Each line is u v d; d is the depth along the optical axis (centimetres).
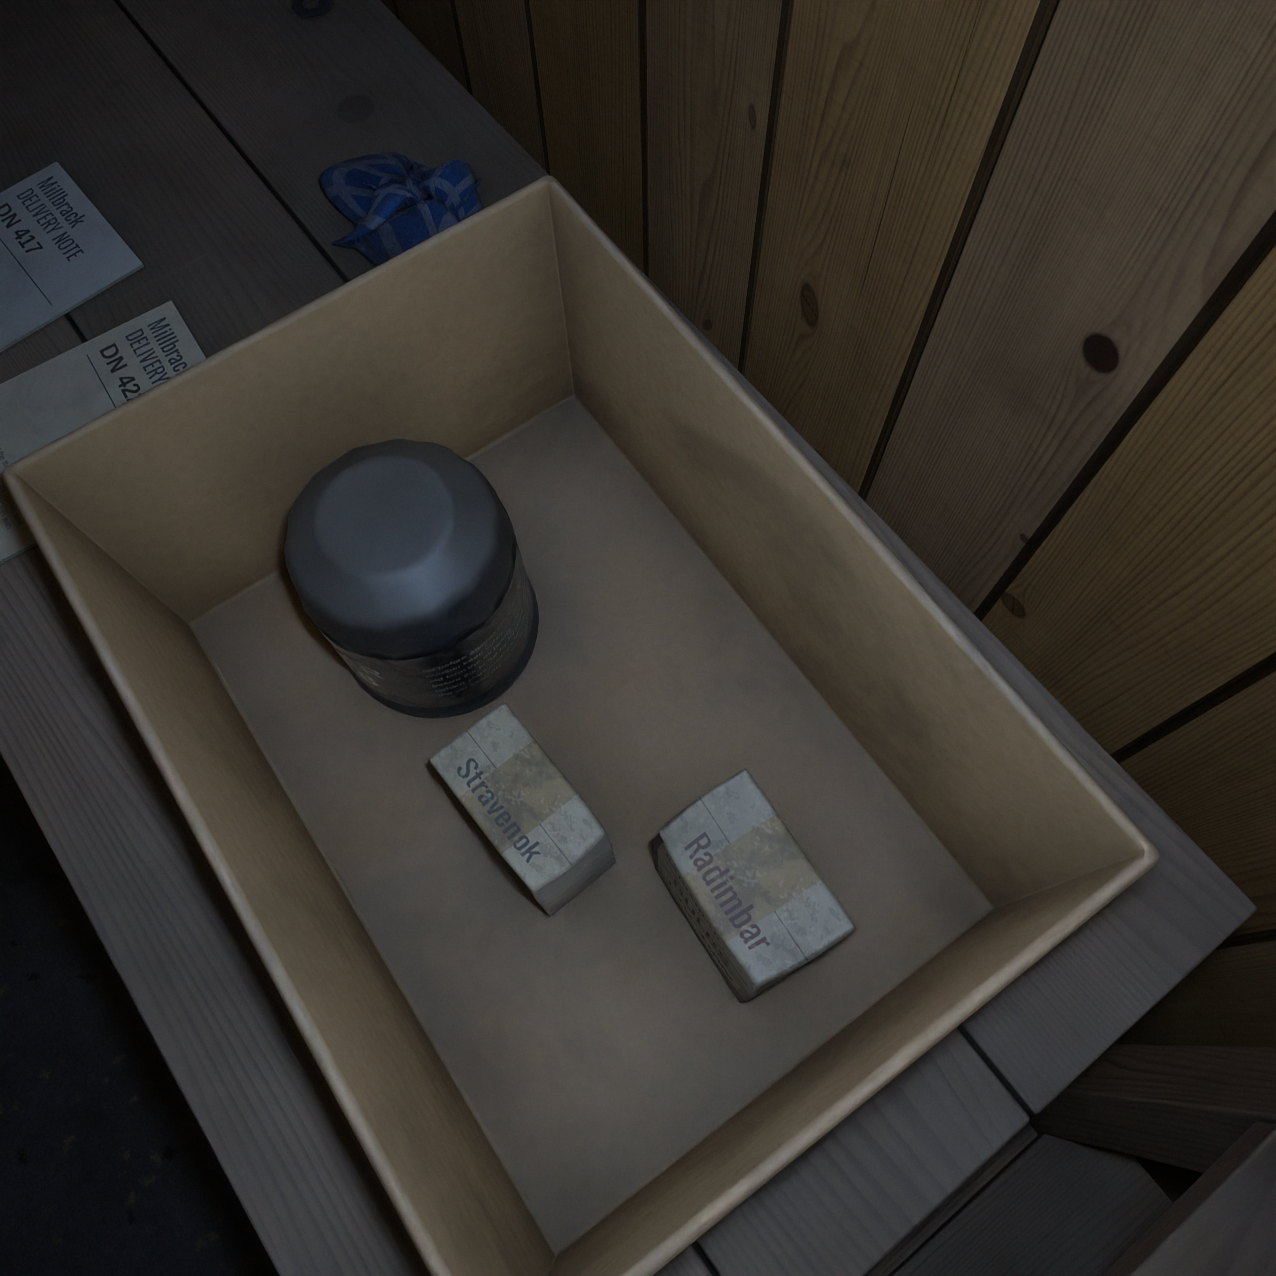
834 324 72.0
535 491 51.9
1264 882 68.8
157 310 57.1
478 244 41.0
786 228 69.9
